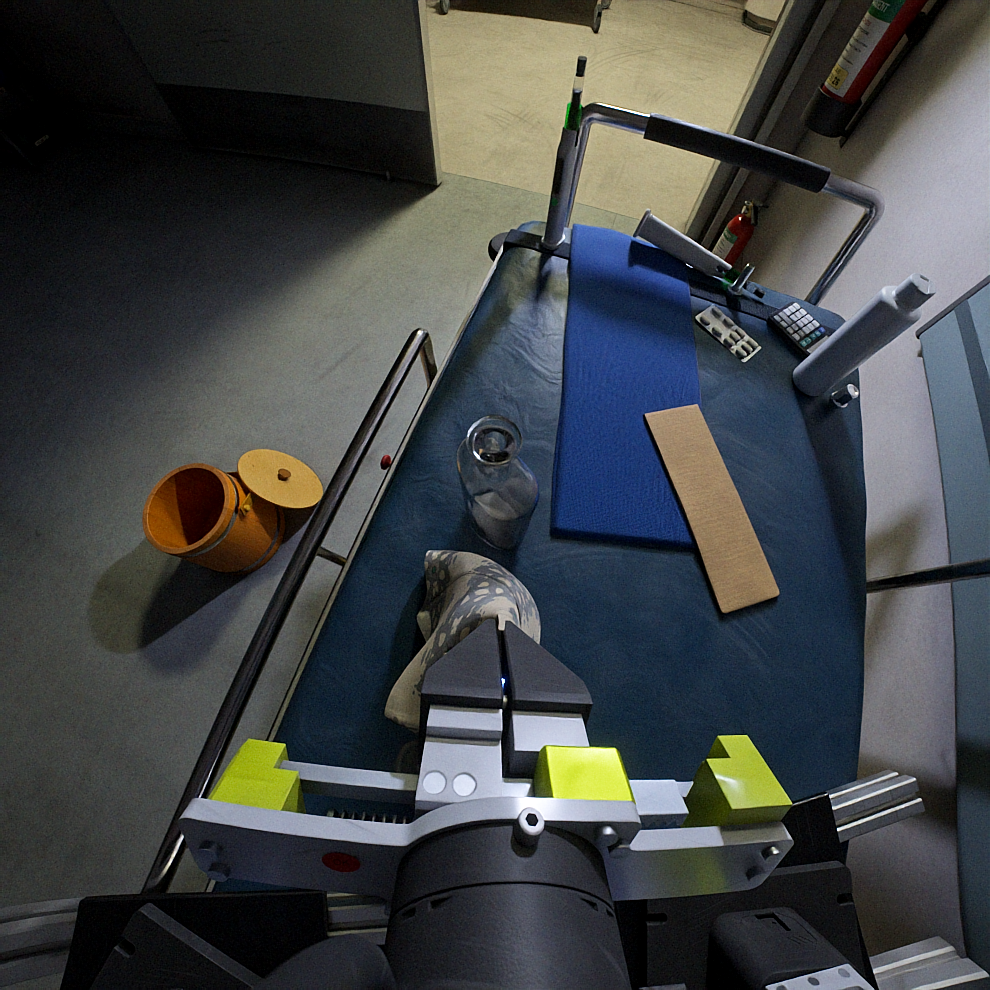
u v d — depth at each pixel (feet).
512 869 0.226
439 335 4.751
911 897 1.094
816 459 1.419
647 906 0.801
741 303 1.687
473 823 0.255
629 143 6.597
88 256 5.205
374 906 0.821
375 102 4.871
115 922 0.753
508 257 1.746
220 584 3.596
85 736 3.031
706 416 1.462
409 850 0.265
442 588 1.032
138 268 5.104
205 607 3.512
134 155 6.222
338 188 5.801
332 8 3.943
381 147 5.462
